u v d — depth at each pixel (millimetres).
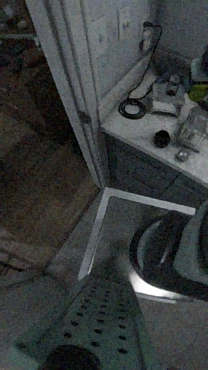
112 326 145
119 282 335
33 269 1205
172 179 755
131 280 335
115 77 616
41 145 1718
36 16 296
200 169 588
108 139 801
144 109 709
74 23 302
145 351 100
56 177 1568
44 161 1644
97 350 97
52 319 124
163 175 777
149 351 101
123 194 655
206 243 120
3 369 282
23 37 1167
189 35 595
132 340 121
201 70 317
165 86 624
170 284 180
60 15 272
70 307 168
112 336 124
